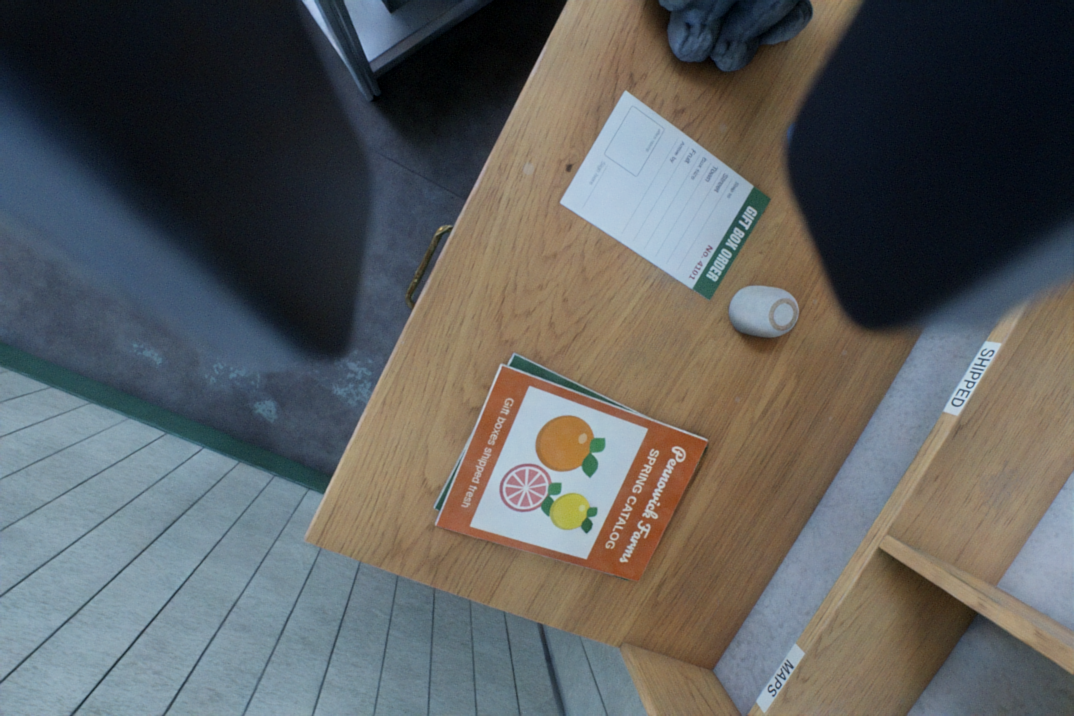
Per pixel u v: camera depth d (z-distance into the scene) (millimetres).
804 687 391
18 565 637
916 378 557
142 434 1041
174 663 621
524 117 458
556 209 480
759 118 493
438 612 973
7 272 1064
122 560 726
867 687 403
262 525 962
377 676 758
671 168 488
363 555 521
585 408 511
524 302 493
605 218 488
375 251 1181
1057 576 371
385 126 1129
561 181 475
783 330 481
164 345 1147
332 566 951
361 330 1212
